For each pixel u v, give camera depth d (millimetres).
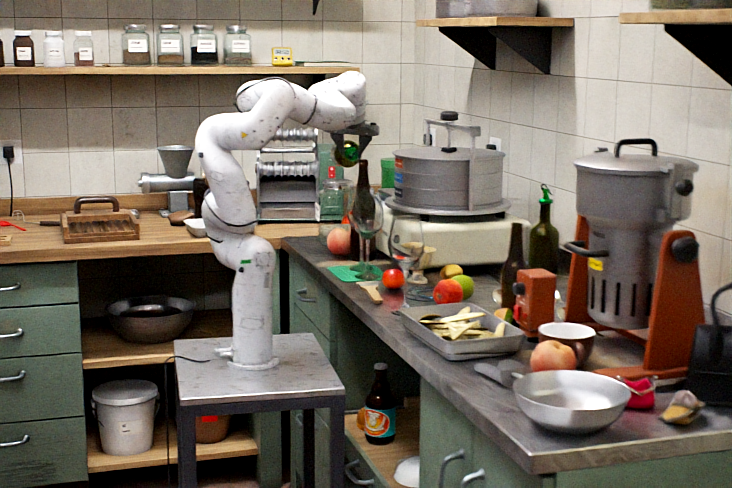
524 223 2774
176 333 3405
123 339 3440
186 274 3795
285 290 3920
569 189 2772
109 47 3560
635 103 2438
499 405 1773
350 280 2651
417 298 2488
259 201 3524
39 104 3528
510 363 1924
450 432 1960
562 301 2423
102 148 3619
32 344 3094
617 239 1928
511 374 1863
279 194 3565
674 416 1679
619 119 2510
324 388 2330
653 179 1863
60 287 3085
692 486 1670
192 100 3678
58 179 3595
